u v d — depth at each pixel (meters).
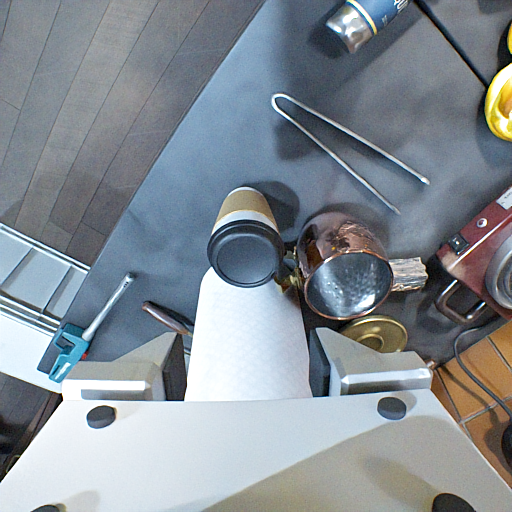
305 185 0.367
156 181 0.363
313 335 0.118
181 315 0.477
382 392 0.083
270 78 0.304
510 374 0.452
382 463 0.056
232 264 0.296
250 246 0.285
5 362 1.309
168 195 0.372
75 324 0.489
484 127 0.326
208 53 1.055
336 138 0.337
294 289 0.409
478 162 0.348
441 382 0.537
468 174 0.357
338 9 0.270
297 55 0.292
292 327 0.341
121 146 1.232
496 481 0.051
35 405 2.269
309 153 0.346
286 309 0.357
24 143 1.210
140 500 0.051
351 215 0.355
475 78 0.299
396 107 0.318
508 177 0.358
